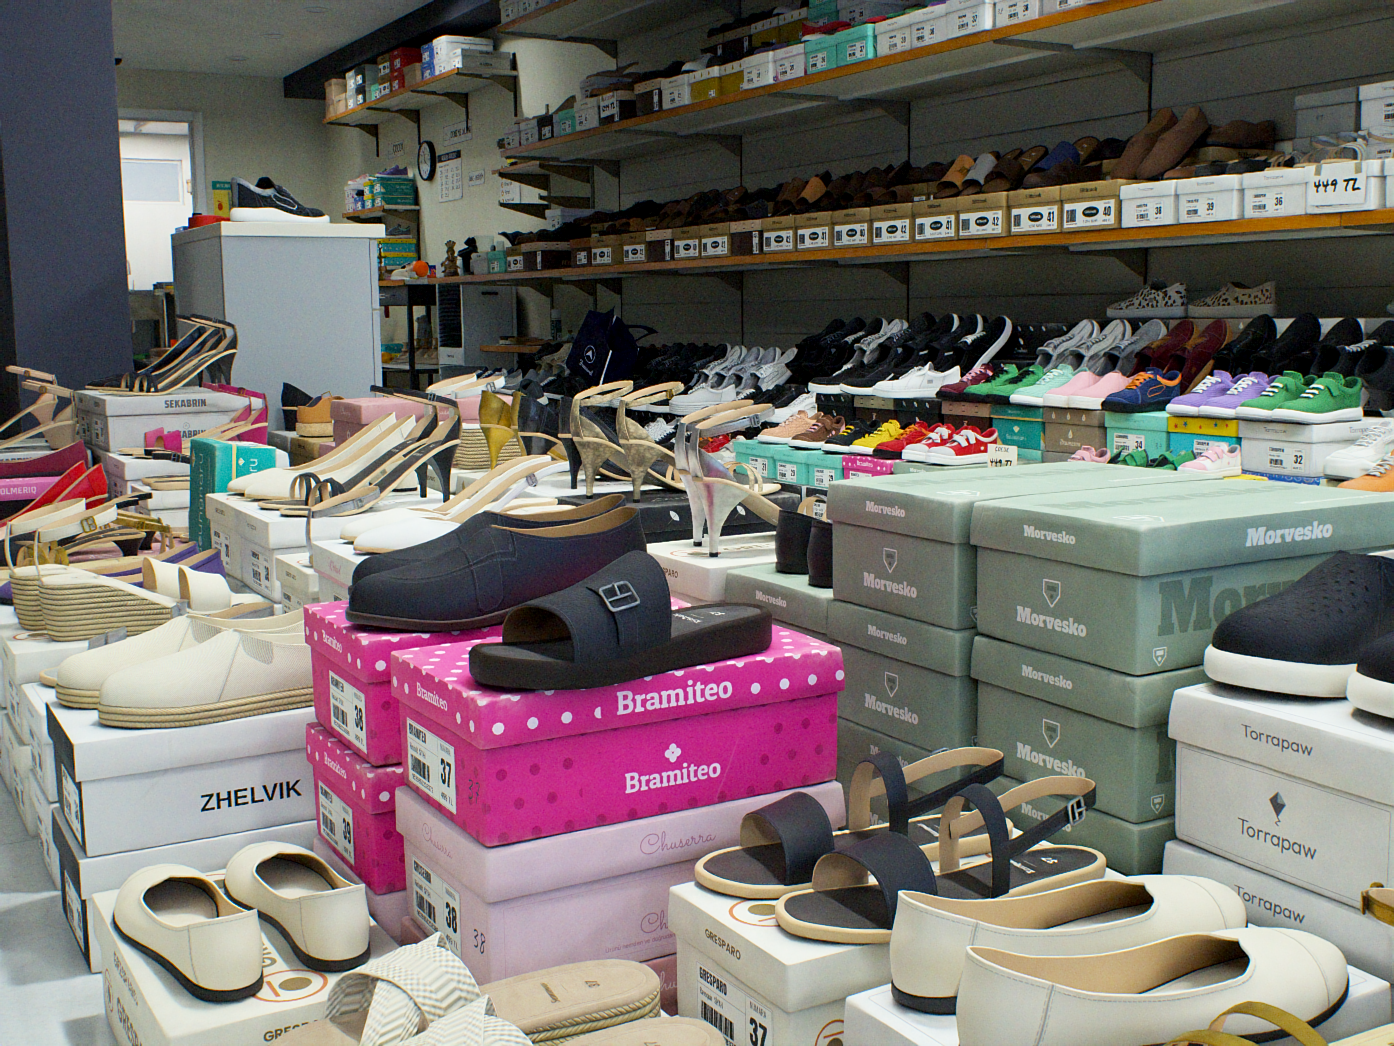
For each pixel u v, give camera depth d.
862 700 1.378
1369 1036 0.812
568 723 1.092
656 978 0.999
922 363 4.578
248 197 3.651
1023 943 0.887
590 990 0.985
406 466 2.110
